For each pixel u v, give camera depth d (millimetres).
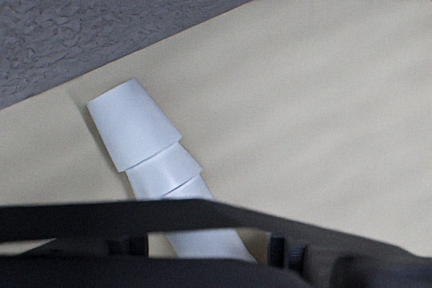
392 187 144
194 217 58
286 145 138
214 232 128
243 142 136
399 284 50
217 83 133
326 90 138
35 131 128
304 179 140
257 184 138
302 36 135
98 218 55
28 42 101
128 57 129
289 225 64
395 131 142
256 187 138
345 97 139
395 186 144
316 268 100
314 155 139
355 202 143
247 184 138
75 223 54
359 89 139
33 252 97
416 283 51
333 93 138
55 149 130
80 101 129
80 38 109
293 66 136
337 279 64
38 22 96
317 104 138
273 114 136
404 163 143
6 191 129
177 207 60
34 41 102
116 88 121
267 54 134
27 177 130
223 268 50
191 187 126
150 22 116
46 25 98
